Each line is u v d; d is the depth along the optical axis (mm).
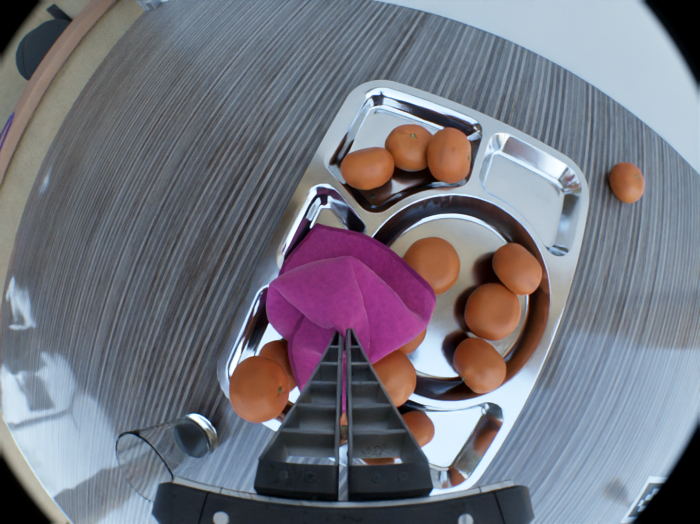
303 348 199
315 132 303
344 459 223
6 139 370
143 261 313
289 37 338
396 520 65
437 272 224
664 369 193
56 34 611
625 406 200
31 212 395
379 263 246
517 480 211
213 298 290
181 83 356
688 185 216
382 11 325
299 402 123
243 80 334
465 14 287
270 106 319
